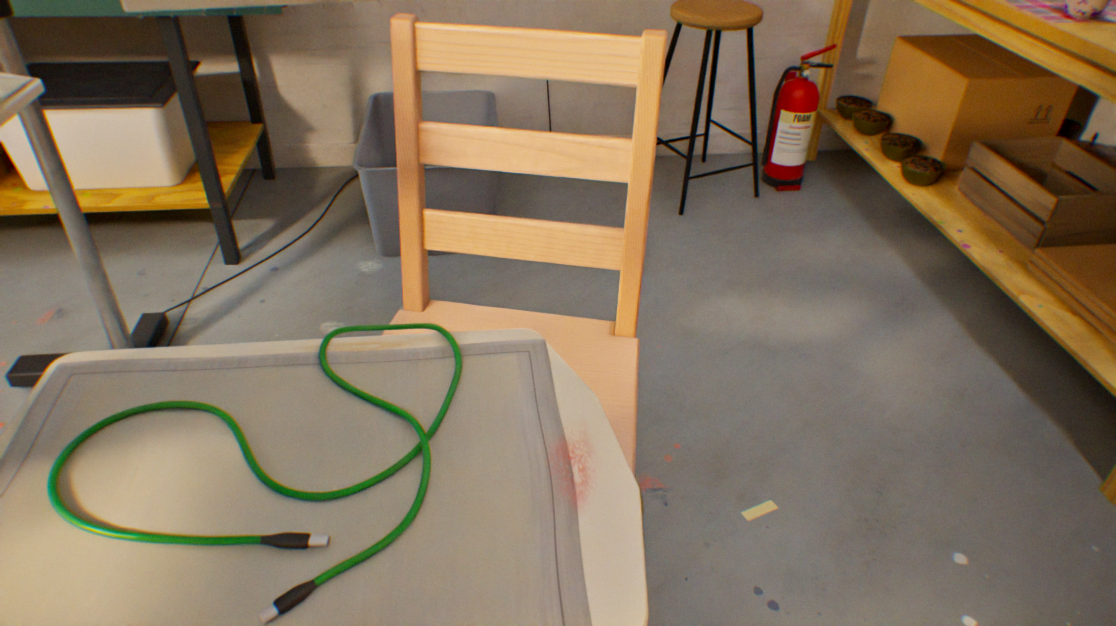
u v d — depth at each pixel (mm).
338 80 2801
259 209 2679
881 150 2561
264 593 481
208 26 2650
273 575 491
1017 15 1832
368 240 2515
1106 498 1662
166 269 2355
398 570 495
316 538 505
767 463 1729
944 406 1893
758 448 1766
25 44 2625
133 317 2151
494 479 559
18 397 1878
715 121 3048
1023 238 2098
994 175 2201
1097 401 1916
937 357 2050
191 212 2654
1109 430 1833
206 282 2300
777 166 2818
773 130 2781
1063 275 1888
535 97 2914
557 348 1333
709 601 1441
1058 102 2387
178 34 1987
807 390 1934
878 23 2891
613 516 533
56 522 524
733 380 1961
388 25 2709
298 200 2738
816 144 3029
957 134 2414
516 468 568
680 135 3053
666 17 2794
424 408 620
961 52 2533
